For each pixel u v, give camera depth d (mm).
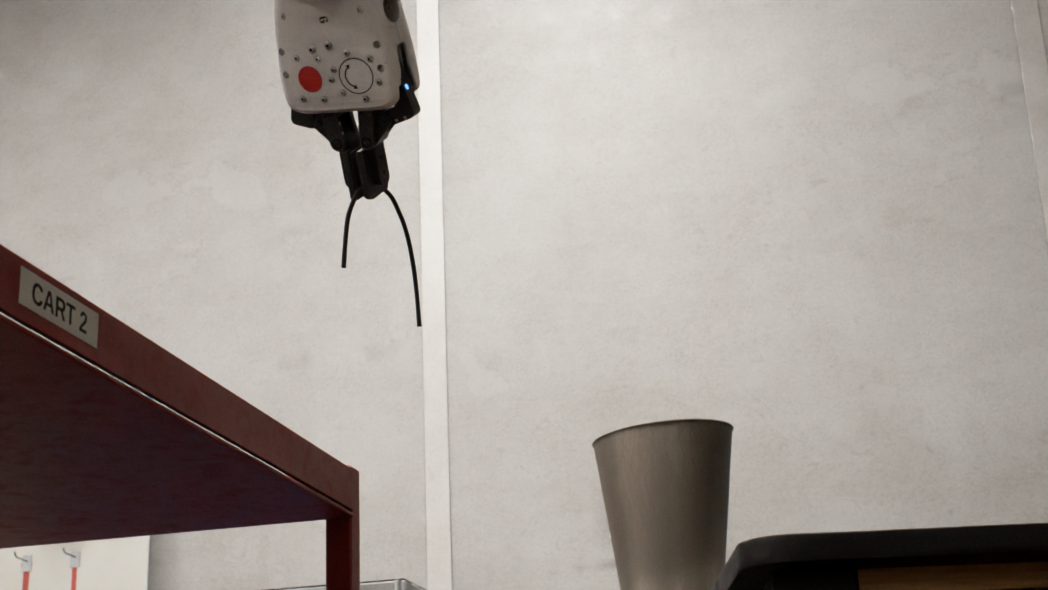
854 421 3264
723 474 2788
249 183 3782
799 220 3422
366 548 3437
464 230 3608
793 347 3342
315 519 1558
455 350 3526
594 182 3566
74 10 4061
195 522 1551
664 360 3402
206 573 3510
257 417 1351
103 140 3920
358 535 1571
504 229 3585
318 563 3454
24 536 1584
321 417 3555
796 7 3575
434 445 3467
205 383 1258
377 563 3421
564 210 3563
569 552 3326
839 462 3246
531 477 3395
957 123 3402
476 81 3716
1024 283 3264
